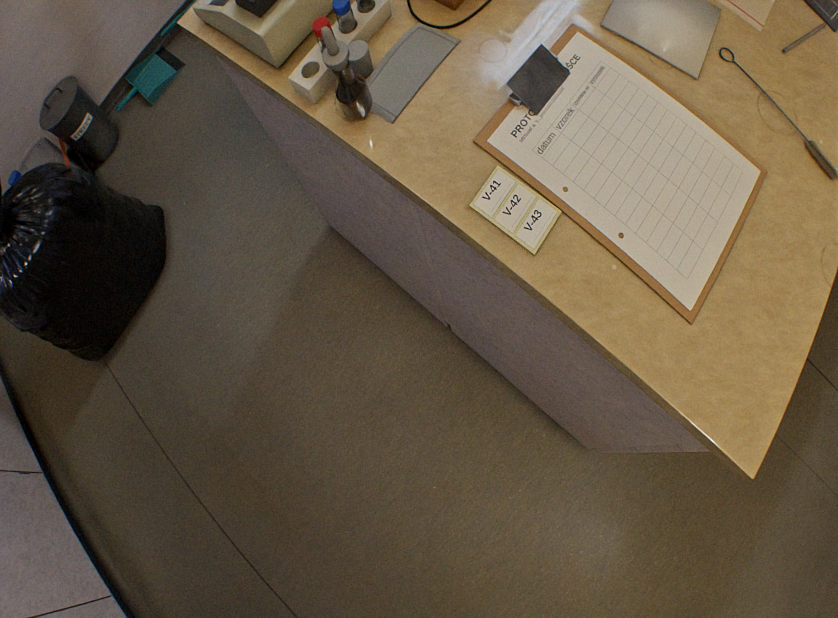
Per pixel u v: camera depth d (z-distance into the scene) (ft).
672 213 1.606
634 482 3.820
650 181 1.646
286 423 4.348
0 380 4.561
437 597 3.813
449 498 4.007
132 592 4.120
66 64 4.777
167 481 4.361
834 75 1.665
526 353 2.817
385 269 4.346
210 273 4.839
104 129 5.260
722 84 1.719
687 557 3.588
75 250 3.709
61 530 3.846
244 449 4.340
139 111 5.642
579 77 1.789
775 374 1.429
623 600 3.589
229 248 4.876
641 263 1.580
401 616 3.807
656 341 1.522
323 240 4.738
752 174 1.598
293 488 4.195
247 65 2.054
